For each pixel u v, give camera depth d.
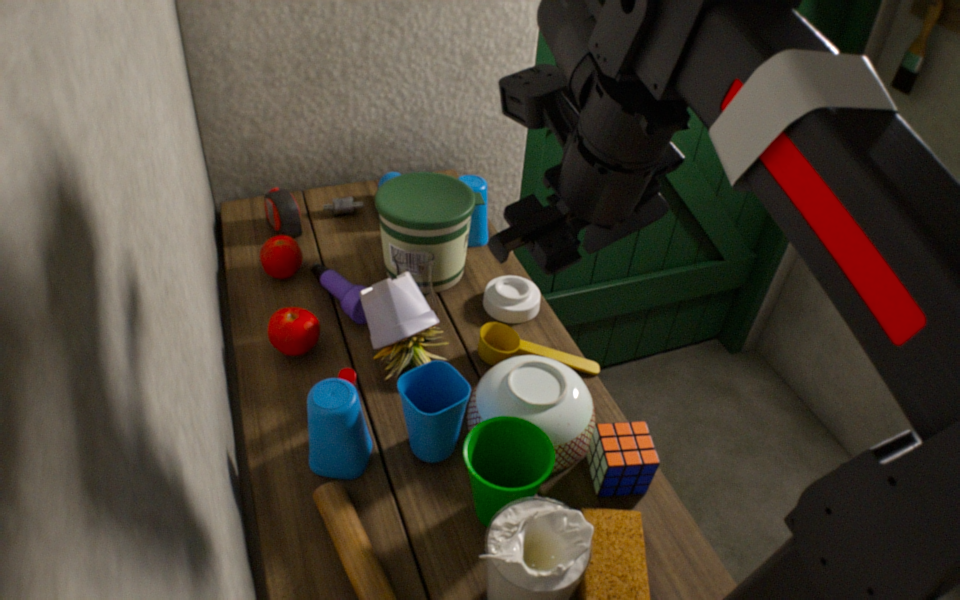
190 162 0.767
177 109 0.701
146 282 0.373
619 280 1.688
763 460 1.710
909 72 1.278
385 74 1.023
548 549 0.487
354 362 0.781
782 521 1.556
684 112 0.326
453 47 1.035
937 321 0.174
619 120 0.331
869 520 0.192
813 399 1.845
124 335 0.295
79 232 0.247
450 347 0.811
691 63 0.261
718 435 1.775
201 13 0.854
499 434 0.602
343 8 0.928
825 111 0.207
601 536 0.583
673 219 1.625
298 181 1.091
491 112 1.143
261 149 1.027
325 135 1.054
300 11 0.907
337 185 1.107
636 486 0.643
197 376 0.513
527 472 0.614
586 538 0.471
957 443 0.158
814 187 0.214
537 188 1.302
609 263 1.643
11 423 0.151
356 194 1.087
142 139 0.437
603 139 0.349
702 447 1.739
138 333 0.327
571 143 0.389
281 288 0.879
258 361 0.769
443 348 0.809
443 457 0.665
